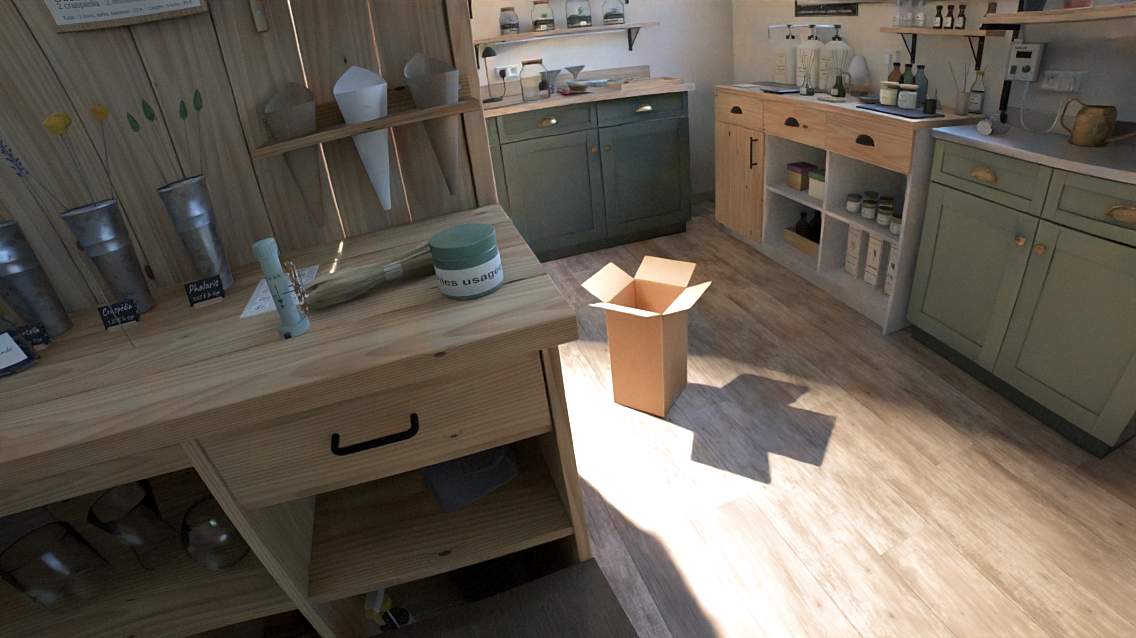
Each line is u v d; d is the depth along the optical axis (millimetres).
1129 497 1205
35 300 659
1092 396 1295
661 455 1638
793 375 1921
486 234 635
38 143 676
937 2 1850
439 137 825
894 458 1491
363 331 599
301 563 715
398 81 852
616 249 3138
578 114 2689
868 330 2128
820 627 1068
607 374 2048
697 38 3240
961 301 1714
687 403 1848
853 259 2318
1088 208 1204
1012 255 1462
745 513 1399
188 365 566
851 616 1077
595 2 2932
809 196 2442
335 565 745
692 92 3405
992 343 1608
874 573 1165
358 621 870
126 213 767
